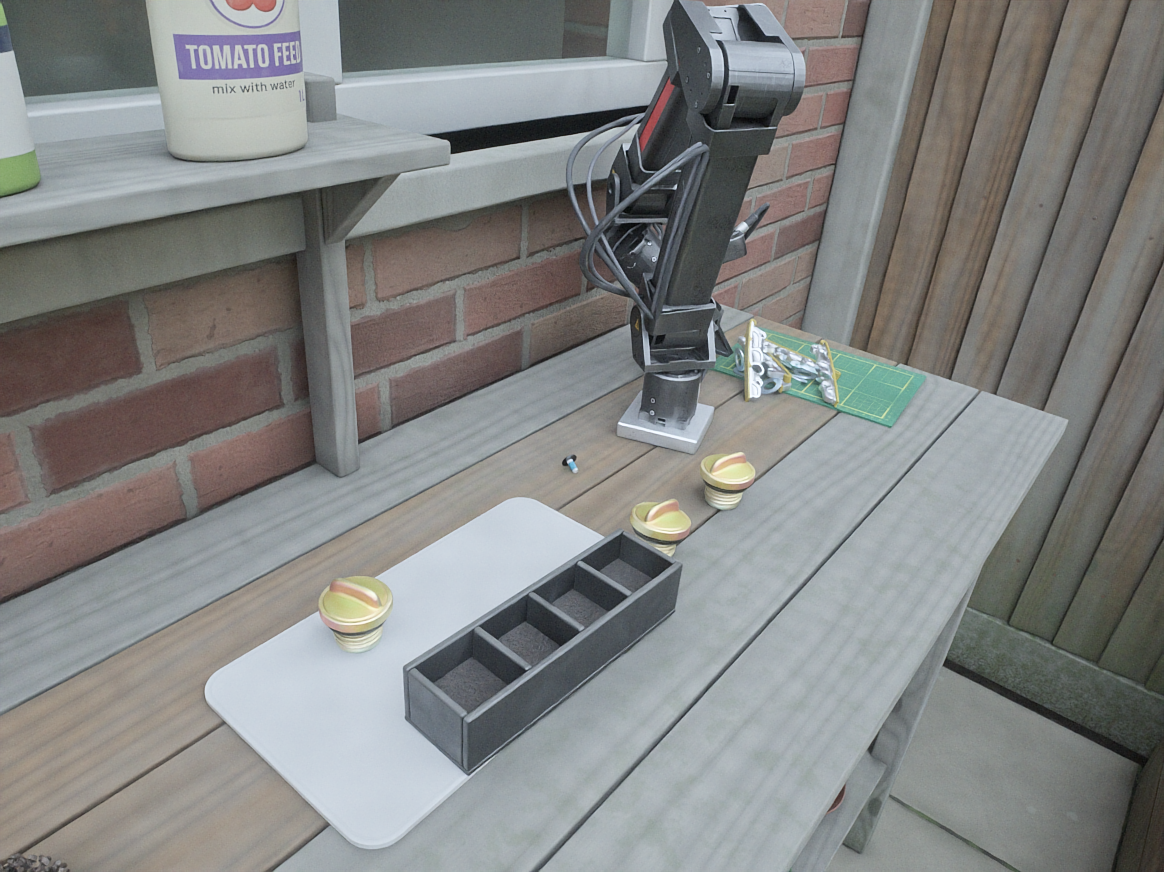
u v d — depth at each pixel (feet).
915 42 4.721
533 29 5.538
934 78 4.840
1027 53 4.489
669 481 2.762
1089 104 4.401
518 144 2.964
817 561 2.444
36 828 1.551
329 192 2.172
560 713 1.891
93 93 2.251
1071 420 5.012
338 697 1.867
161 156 1.706
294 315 2.501
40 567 2.158
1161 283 4.457
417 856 1.567
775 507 2.673
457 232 2.905
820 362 3.475
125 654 1.945
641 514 2.344
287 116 1.746
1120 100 4.293
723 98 2.229
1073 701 5.585
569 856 1.590
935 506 2.742
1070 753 5.393
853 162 5.178
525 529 2.458
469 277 3.035
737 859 1.607
